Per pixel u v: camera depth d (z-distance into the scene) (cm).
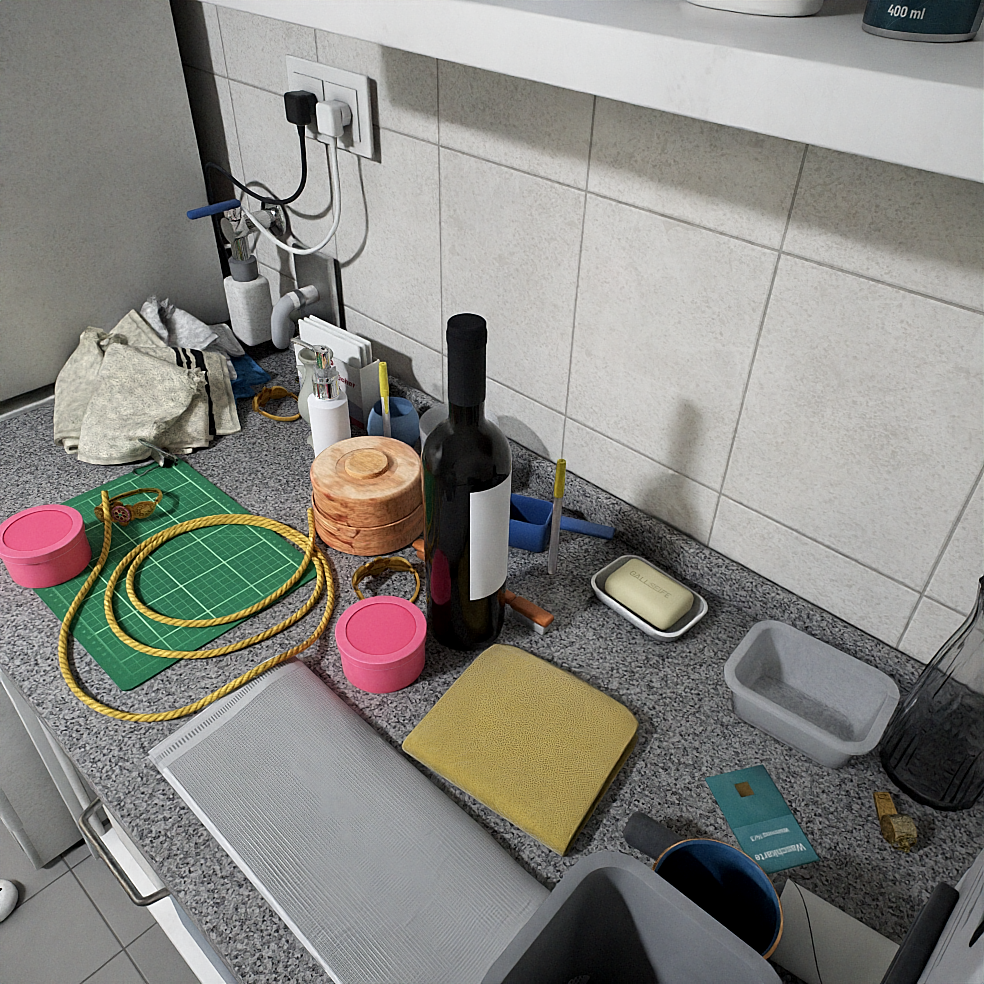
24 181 100.0
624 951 51.2
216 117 115.7
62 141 101.1
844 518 74.3
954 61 38.7
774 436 75.6
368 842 62.7
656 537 87.9
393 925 58.6
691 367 78.5
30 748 137.9
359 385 104.1
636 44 43.8
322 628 80.0
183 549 89.0
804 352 69.9
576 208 79.7
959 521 67.1
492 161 84.4
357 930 58.3
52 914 147.1
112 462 100.1
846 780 69.1
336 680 76.0
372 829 64.1
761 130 41.3
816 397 71.0
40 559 81.6
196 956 133.1
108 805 67.1
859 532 73.9
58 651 78.0
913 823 64.0
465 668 77.4
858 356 66.8
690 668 78.1
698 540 87.8
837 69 37.8
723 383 76.9
